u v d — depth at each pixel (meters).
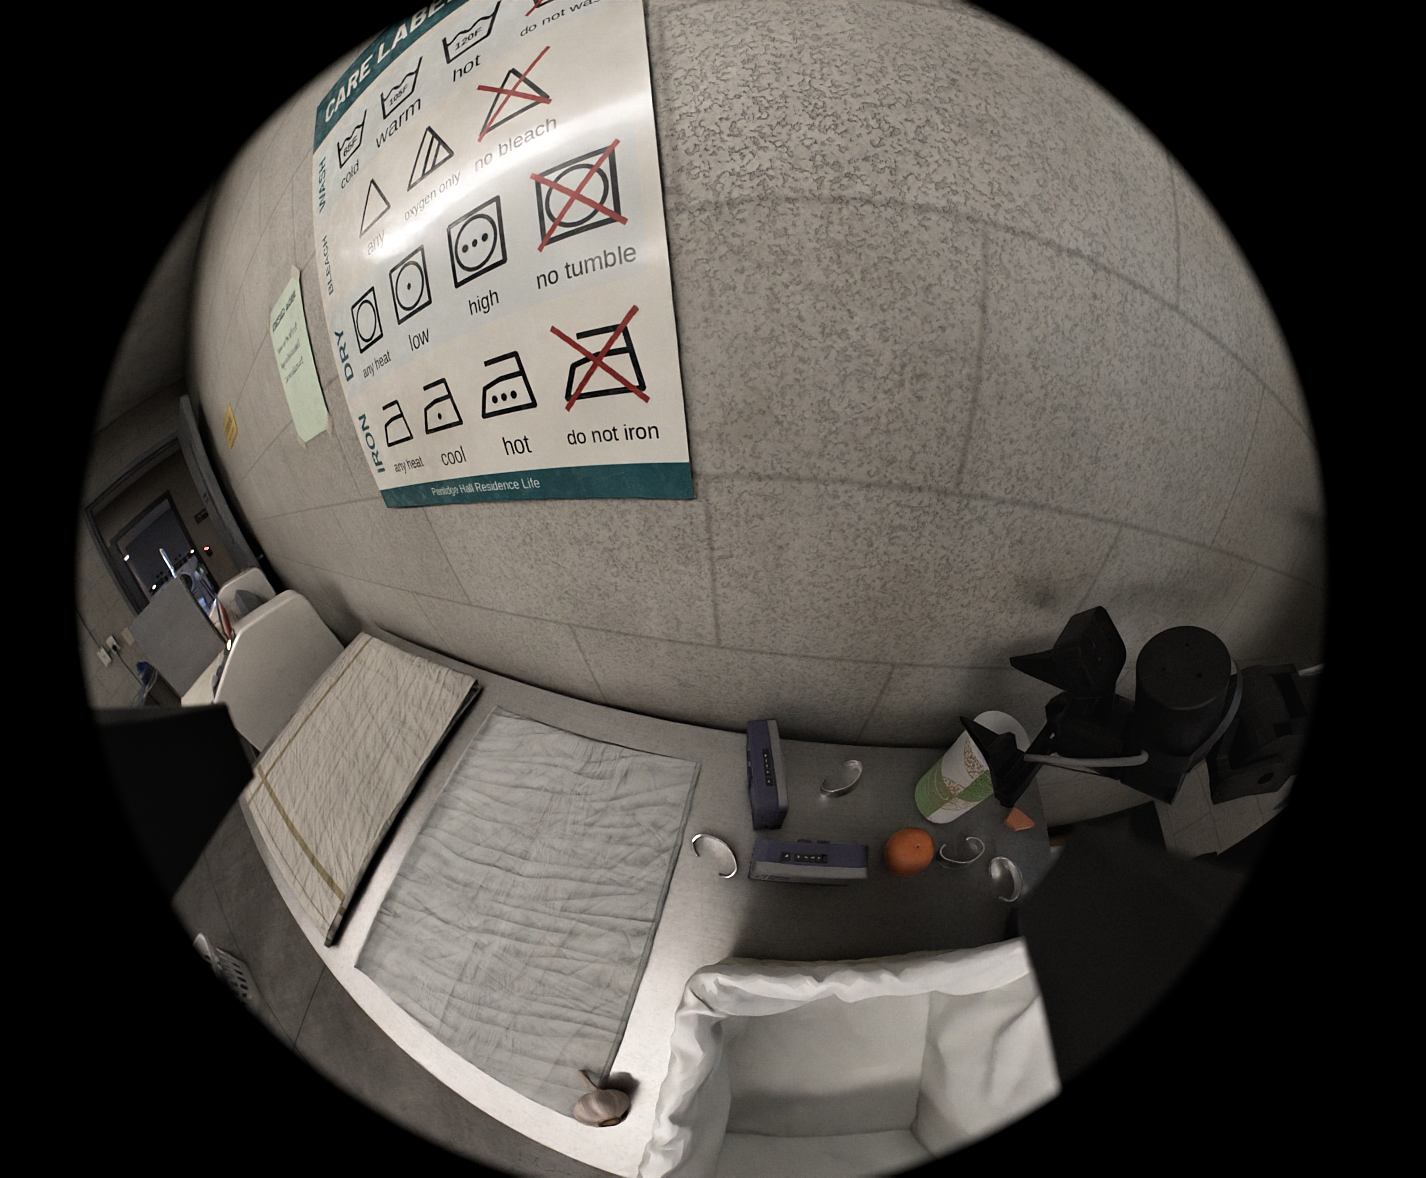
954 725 0.393
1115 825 0.576
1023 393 0.167
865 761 0.405
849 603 0.317
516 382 0.254
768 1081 0.104
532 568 0.399
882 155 0.103
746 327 0.202
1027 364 0.154
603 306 0.205
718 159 0.129
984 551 0.247
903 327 0.173
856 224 0.140
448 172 0.129
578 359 0.234
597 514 0.327
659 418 0.252
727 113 0.104
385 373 0.268
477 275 0.196
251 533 1.014
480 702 0.524
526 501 0.339
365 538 0.493
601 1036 0.151
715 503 0.291
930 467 0.224
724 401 0.238
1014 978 0.074
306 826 0.265
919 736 0.424
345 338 0.242
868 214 0.133
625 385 0.241
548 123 0.109
